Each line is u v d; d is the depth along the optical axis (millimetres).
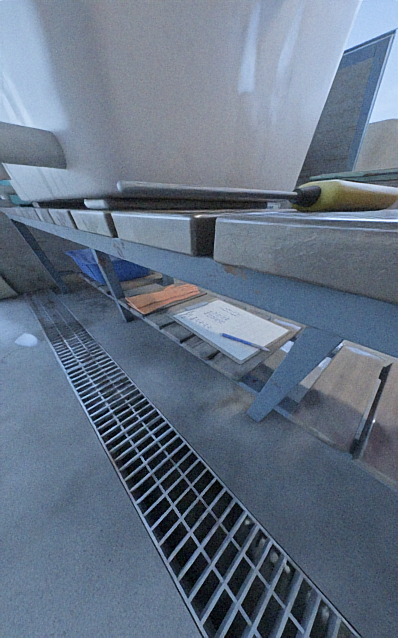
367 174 861
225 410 488
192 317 579
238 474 371
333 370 398
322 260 53
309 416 310
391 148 1306
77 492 347
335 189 118
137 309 615
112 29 96
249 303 98
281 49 154
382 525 312
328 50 181
